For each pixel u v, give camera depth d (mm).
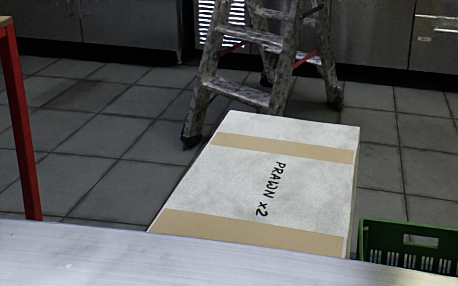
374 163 1799
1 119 1998
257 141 922
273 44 1685
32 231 404
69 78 2393
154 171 1689
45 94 2220
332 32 2403
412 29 2364
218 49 1875
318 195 778
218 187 785
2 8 2533
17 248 387
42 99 2173
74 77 2406
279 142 923
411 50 2377
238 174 821
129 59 2661
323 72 2078
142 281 359
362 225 1058
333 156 886
